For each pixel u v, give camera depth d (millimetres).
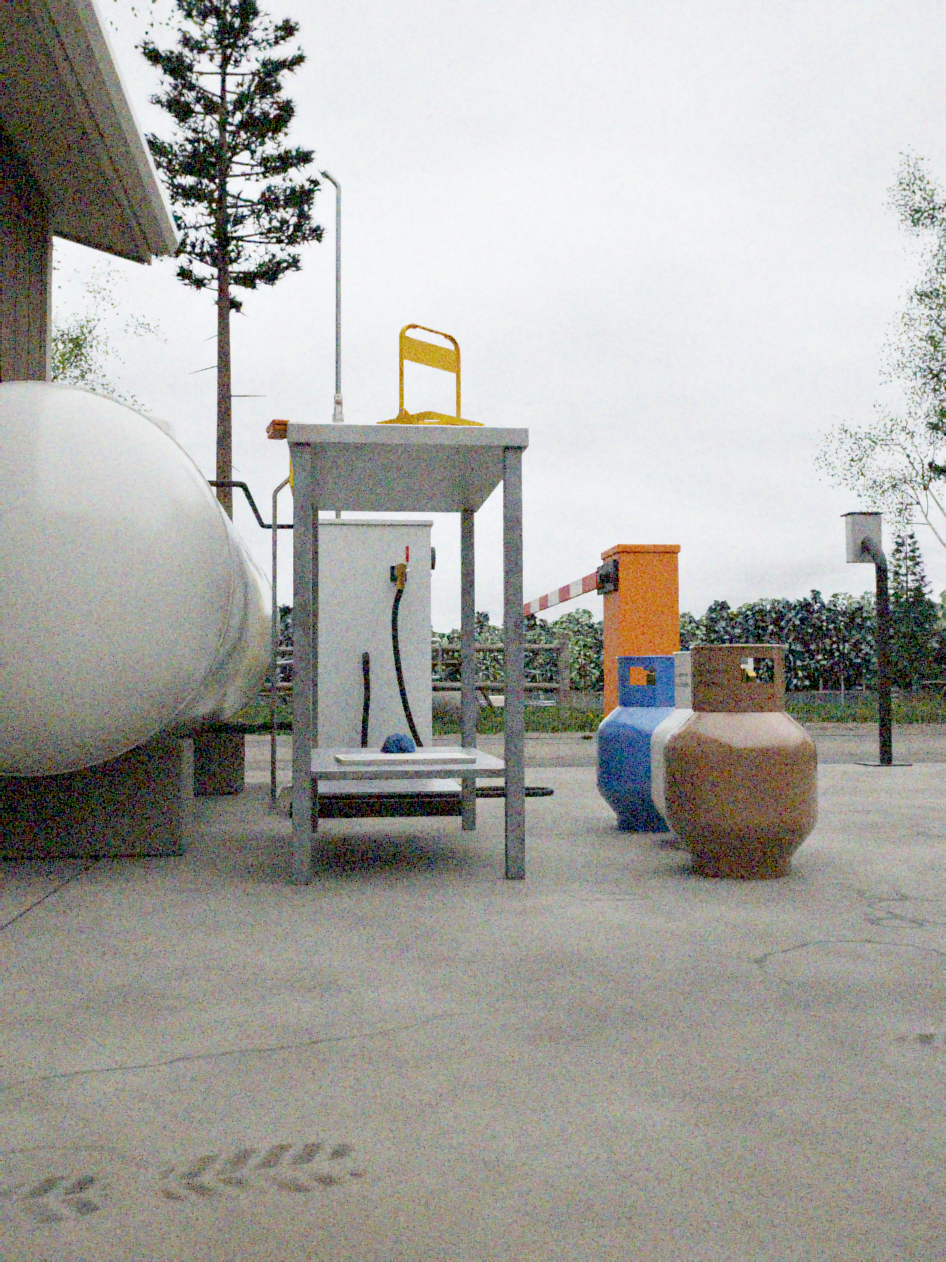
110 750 2492
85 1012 1388
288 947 1734
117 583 2355
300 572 2322
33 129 4611
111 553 2352
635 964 1616
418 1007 1403
